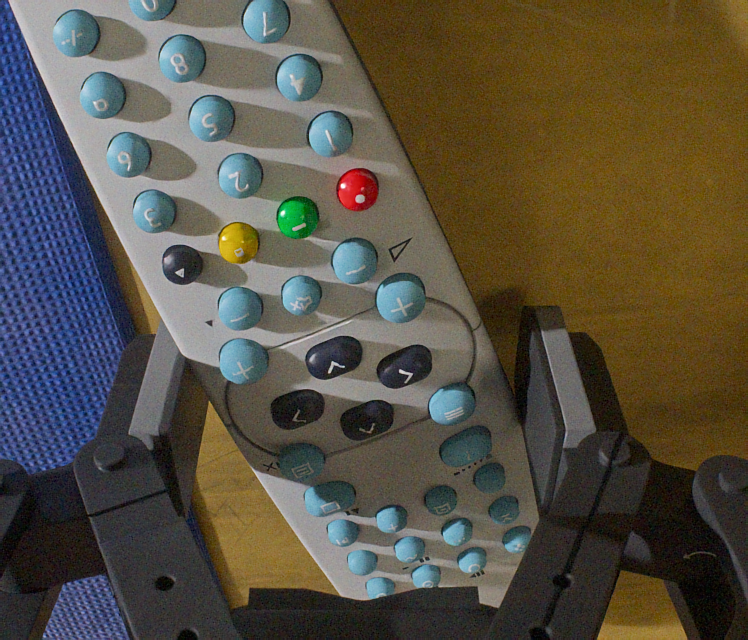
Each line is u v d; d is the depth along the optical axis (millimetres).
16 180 162
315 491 174
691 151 170
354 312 154
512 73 160
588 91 163
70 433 193
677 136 168
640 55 160
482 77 160
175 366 156
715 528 126
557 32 157
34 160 161
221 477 204
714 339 193
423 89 161
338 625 113
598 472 134
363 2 152
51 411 189
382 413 162
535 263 181
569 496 130
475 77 160
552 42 158
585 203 174
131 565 113
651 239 179
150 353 165
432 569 191
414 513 181
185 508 155
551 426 147
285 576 221
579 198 174
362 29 155
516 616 108
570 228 177
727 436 208
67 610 220
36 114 156
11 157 160
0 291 173
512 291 184
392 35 155
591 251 180
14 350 181
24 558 133
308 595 118
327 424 166
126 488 131
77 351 182
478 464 177
